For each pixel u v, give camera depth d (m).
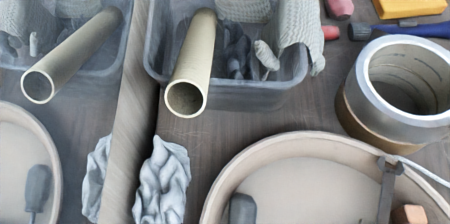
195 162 0.483
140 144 0.521
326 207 0.422
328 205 0.422
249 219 0.410
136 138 0.497
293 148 0.442
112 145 0.397
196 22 0.499
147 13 0.553
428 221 0.386
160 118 0.523
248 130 0.490
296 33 0.409
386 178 0.389
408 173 0.389
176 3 0.616
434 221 0.380
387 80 0.477
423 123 0.368
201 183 0.469
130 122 0.466
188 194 0.466
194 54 0.391
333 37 0.515
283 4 0.437
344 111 0.448
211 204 0.414
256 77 0.523
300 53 0.527
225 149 0.484
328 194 0.428
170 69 0.558
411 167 0.430
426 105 0.440
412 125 0.369
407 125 0.372
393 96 0.473
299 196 0.433
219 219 0.433
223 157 0.479
